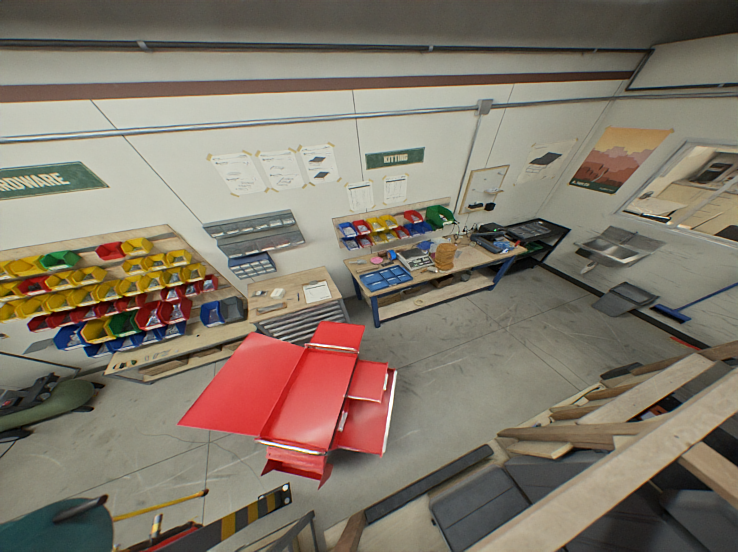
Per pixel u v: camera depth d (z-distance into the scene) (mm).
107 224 1332
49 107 938
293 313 1839
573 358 2180
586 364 2126
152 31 890
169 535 804
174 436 1798
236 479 1573
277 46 995
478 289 2798
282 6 957
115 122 1036
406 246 2469
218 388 1237
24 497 1545
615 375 1610
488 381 2039
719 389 670
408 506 1241
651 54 1698
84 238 1331
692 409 632
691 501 616
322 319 2112
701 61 1568
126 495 1531
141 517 1445
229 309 2141
